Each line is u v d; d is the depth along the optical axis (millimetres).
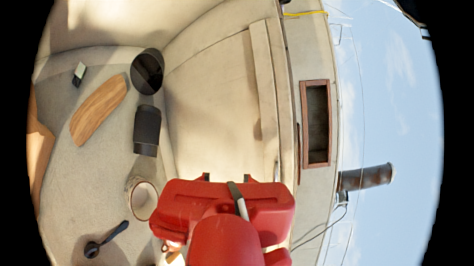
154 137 280
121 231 201
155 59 253
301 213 748
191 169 388
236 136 293
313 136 820
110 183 201
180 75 339
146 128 260
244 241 82
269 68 215
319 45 533
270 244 134
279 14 202
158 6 181
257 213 123
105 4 77
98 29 107
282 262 99
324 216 686
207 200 153
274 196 161
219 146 320
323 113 756
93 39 113
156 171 352
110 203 191
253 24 209
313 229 732
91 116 139
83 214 103
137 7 148
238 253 71
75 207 83
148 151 265
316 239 733
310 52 564
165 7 195
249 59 245
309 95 783
